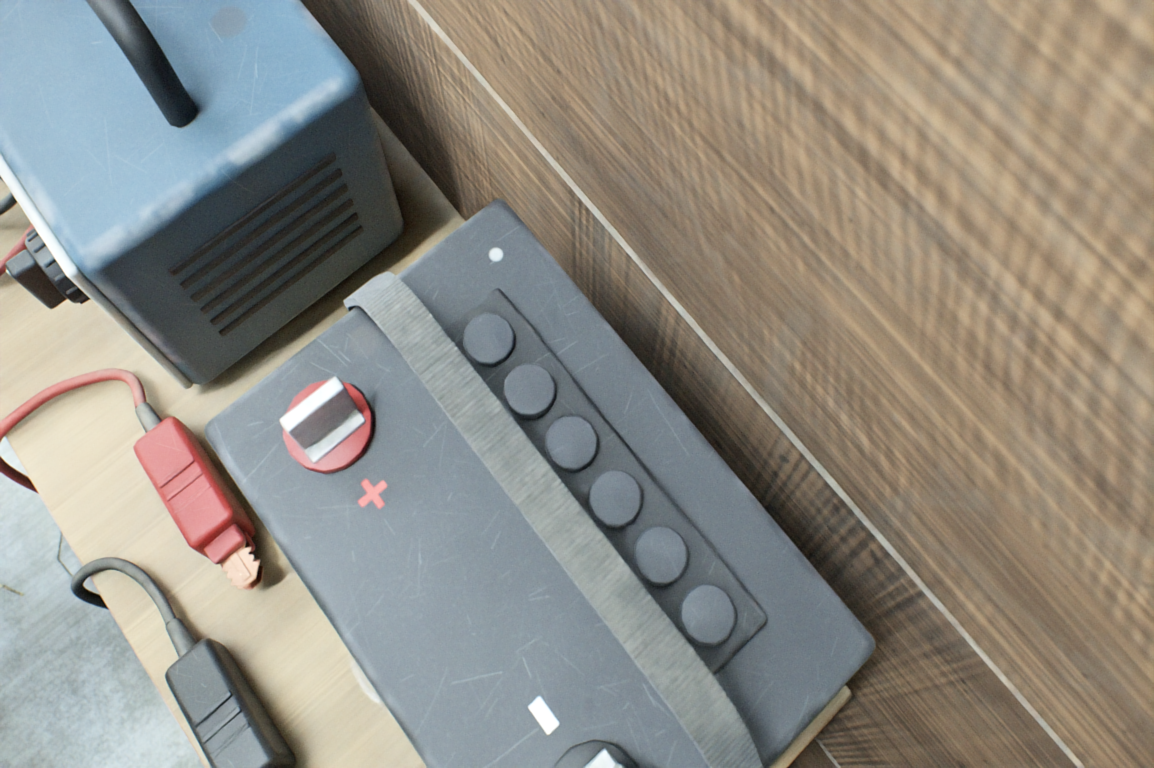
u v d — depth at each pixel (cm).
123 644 83.0
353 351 31.5
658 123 26.6
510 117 36.3
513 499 25.8
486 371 30.8
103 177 35.7
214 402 47.0
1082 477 20.3
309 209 41.7
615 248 35.4
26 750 79.8
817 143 21.0
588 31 26.8
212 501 42.1
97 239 34.9
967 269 19.4
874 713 43.2
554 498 25.9
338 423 30.1
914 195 19.4
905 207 19.8
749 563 29.6
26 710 80.9
